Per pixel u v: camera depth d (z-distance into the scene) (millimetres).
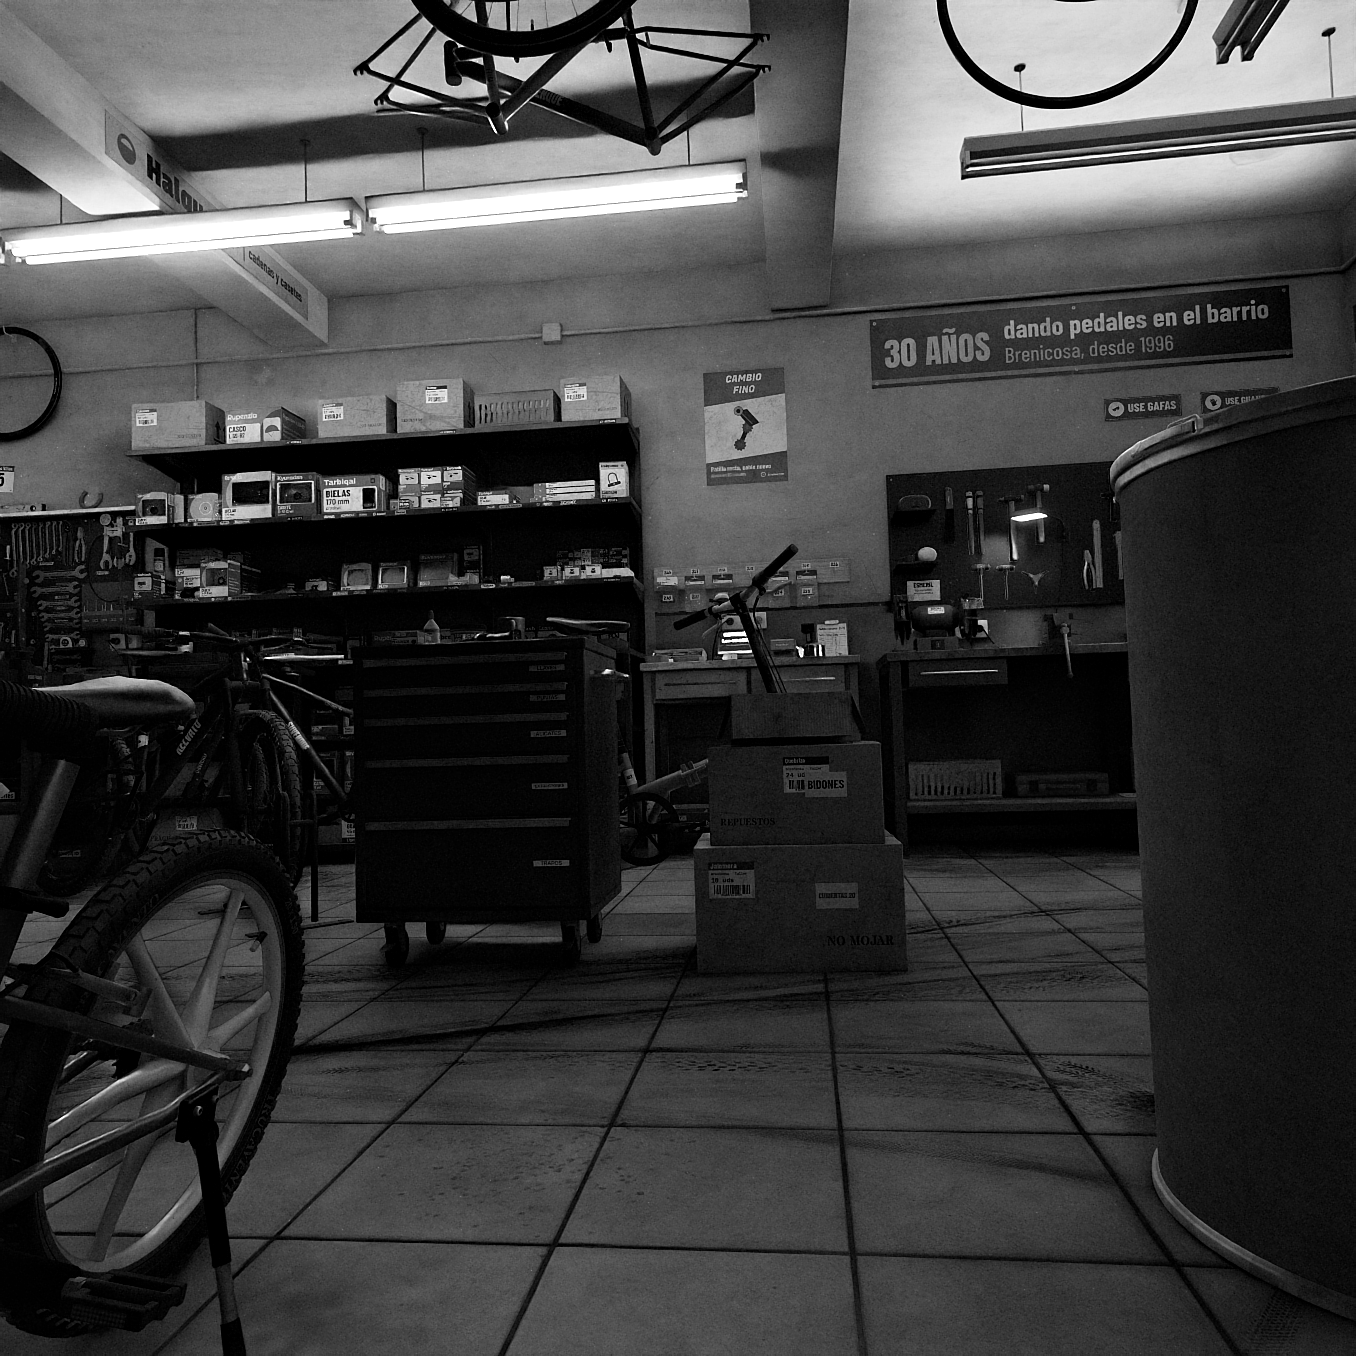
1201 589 1090
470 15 3338
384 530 5275
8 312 5487
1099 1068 1659
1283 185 4587
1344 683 972
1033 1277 1047
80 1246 1180
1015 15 3423
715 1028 1942
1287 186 4597
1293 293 4828
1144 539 1186
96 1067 1837
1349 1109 965
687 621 3380
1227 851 1063
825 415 5065
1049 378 4943
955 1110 1498
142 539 5463
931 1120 1463
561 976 2398
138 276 5107
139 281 5162
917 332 5028
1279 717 1015
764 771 2413
